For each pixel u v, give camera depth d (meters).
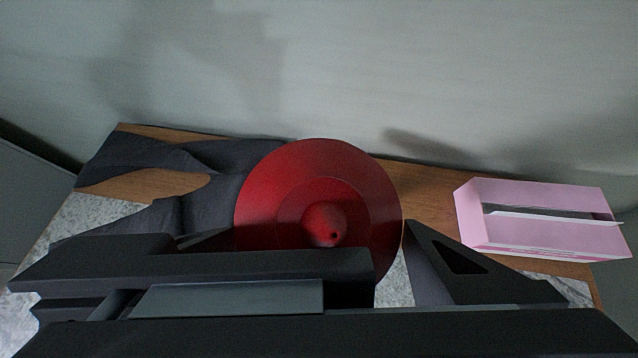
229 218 0.429
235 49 0.357
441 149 0.482
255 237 0.097
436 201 0.461
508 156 0.464
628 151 0.399
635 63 0.277
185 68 0.409
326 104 0.426
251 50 0.353
